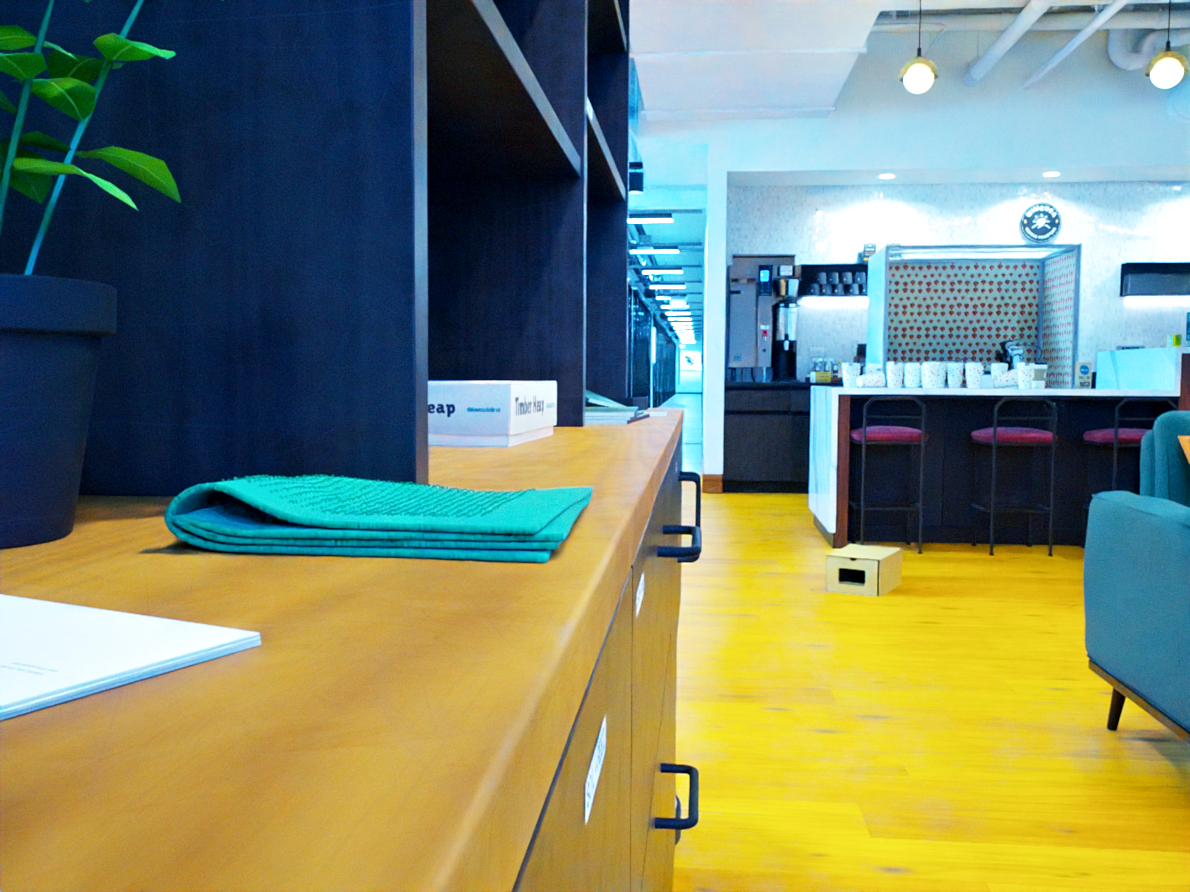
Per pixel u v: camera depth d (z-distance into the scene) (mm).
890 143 8378
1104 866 2099
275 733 214
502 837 198
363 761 199
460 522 428
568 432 1335
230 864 157
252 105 601
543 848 266
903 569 5306
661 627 1106
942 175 8645
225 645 273
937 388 5883
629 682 595
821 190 9107
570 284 1456
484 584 366
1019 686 3312
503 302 1466
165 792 184
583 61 1435
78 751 203
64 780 189
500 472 785
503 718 224
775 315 8786
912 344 8325
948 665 3547
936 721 2971
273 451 613
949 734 2864
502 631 300
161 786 186
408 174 595
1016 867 2091
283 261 605
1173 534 2387
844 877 2044
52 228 616
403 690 243
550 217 1452
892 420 6133
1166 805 2400
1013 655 3680
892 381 6039
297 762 198
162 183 525
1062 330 7668
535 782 238
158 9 602
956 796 2442
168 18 602
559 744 279
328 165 599
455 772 193
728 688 3271
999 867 2091
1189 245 8862
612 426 1496
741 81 7382
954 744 2786
